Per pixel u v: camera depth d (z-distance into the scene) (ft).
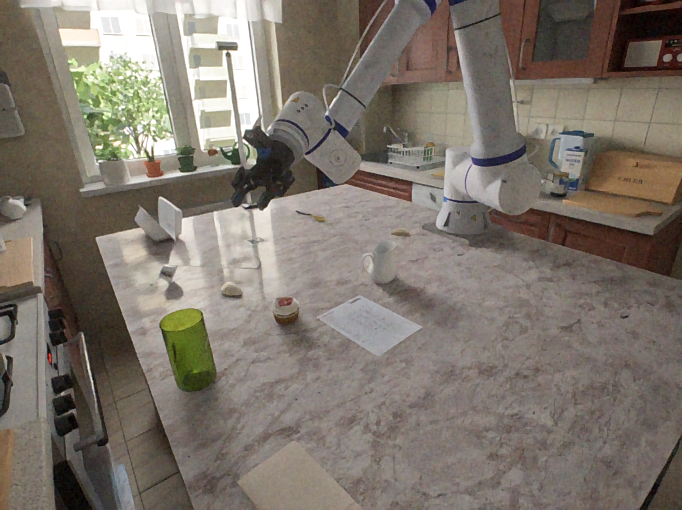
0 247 4.180
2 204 5.416
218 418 2.094
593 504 1.589
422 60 7.548
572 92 6.522
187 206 8.342
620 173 5.561
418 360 2.491
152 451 5.241
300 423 2.048
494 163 3.515
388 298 3.233
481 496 1.645
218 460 1.851
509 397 2.167
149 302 3.292
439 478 1.731
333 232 4.750
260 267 3.879
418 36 7.461
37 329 2.964
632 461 1.764
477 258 3.913
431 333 2.758
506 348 2.572
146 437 5.463
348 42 9.225
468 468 1.771
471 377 2.329
